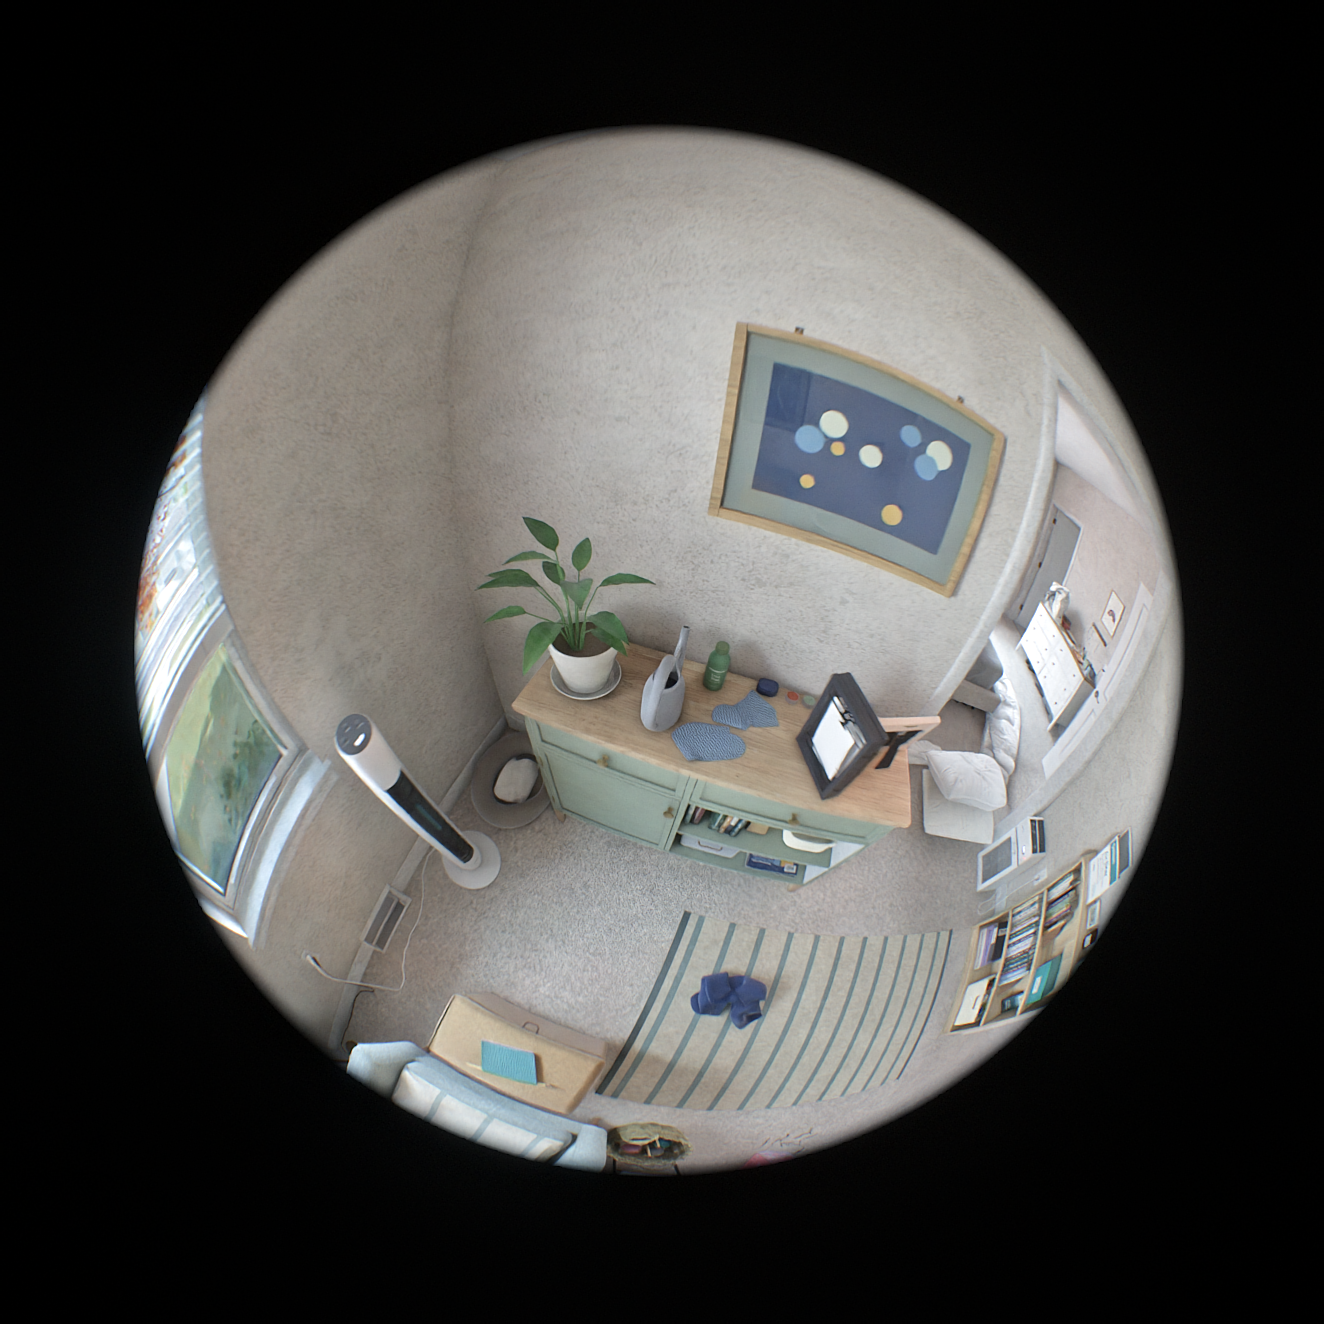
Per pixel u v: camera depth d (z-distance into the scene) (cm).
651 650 111.1
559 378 69.3
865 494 64.9
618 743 86.6
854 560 76.4
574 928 110.8
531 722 96.5
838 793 78.0
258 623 41.5
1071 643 175.3
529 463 86.9
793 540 79.2
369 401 51.5
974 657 75.3
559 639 92.1
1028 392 26.0
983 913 92.9
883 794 79.1
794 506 72.9
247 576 34.8
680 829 112.7
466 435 85.3
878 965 91.6
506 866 125.8
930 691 88.6
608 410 72.5
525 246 39.7
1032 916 46.1
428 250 25.4
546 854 133.3
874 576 76.7
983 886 102.5
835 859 101.5
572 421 76.4
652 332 57.1
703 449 72.8
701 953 106.5
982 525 56.3
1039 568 283.2
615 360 63.6
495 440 84.6
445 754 132.2
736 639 102.0
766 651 101.0
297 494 43.5
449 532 104.9
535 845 135.5
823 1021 73.8
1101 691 97.3
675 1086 51.6
